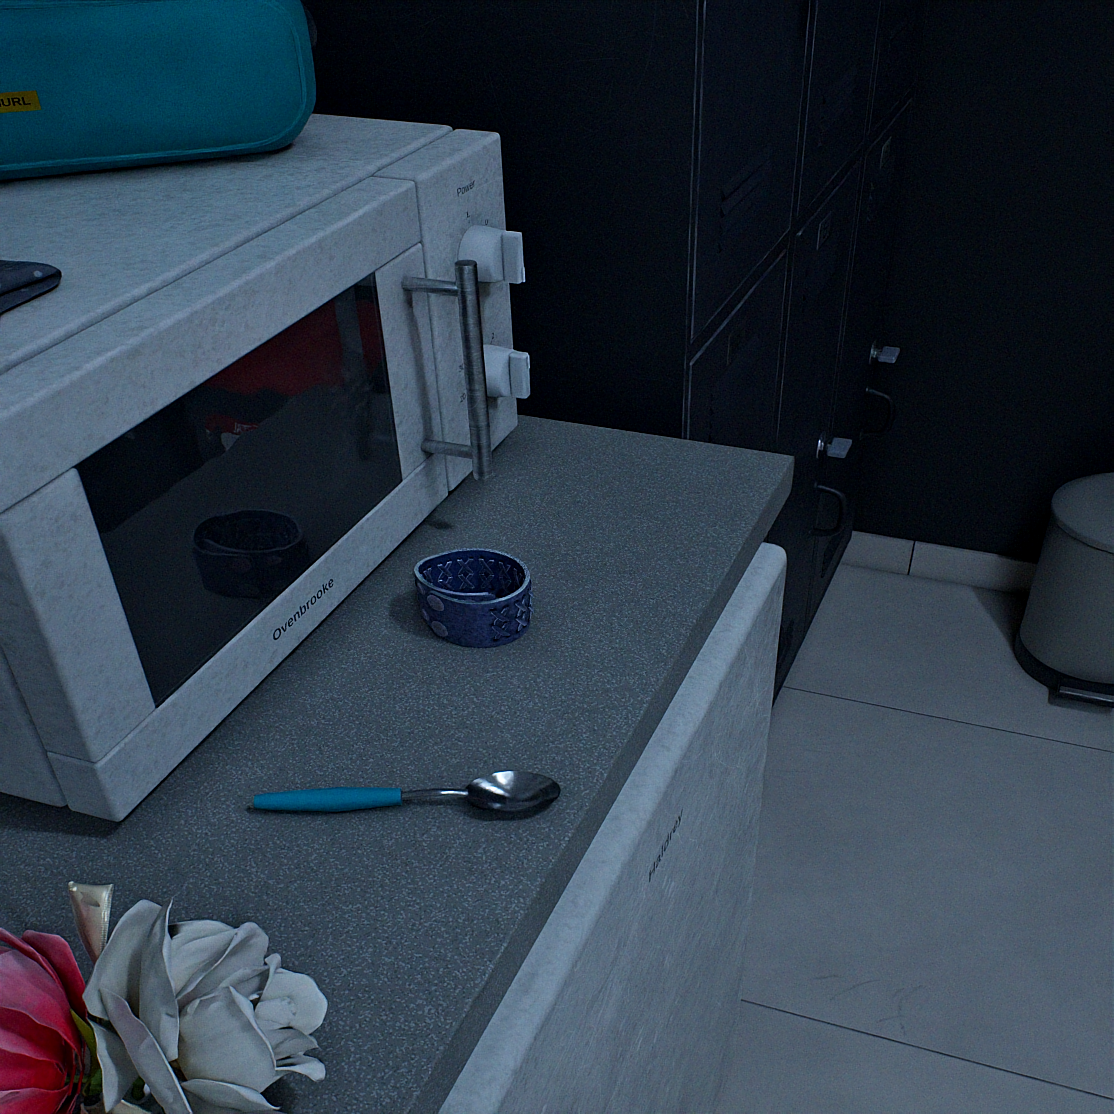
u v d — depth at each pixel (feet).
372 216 2.339
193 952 1.697
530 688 2.415
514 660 2.487
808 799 5.918
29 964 1.543
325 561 2.476
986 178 5.964
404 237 2.465
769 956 5.169
